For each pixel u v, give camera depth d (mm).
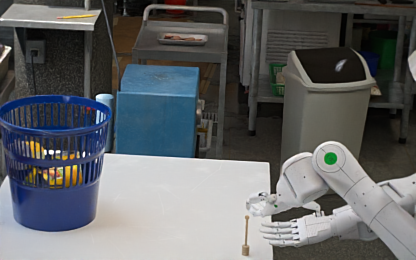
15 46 4199
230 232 2896
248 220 2975
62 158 2951
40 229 2853
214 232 2892
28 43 4116
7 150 2814
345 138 4915
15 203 2873
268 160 5436
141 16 8231
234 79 6752
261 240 2856
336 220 2692
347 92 4794
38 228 2853
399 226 2317
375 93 5714
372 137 5827
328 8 5497
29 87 4218
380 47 6421
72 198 2827
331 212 4849
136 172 3277
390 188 2736
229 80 6727
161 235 2861
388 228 2327
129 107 3802
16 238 2808
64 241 2803
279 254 4422
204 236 2866
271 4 5501
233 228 2921
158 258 2731
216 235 2874
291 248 4480
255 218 2989
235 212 3023
